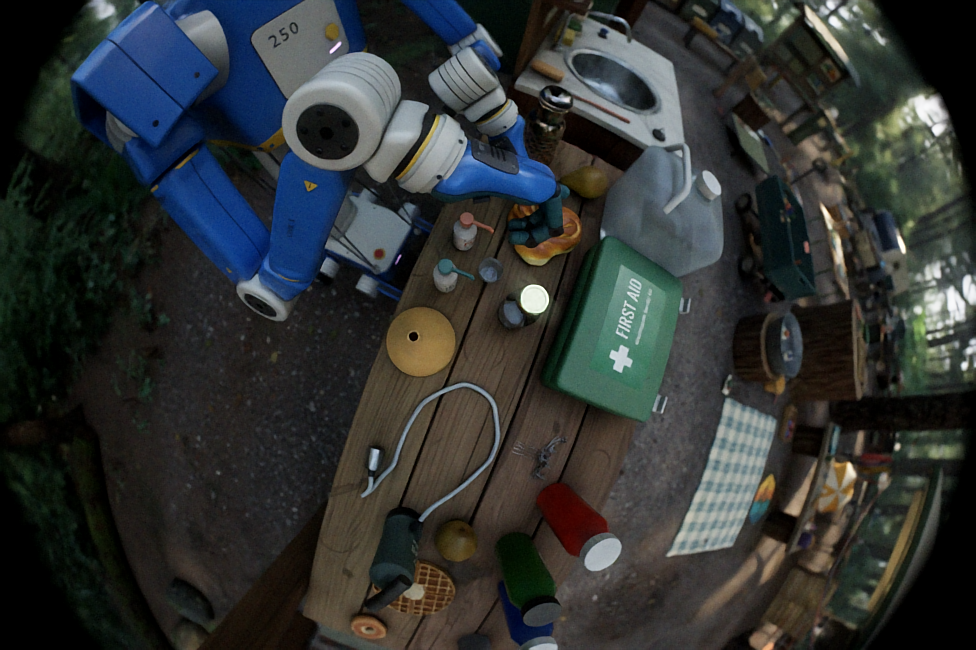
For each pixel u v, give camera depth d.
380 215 1.011
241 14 0.119
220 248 0.245
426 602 0.407
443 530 0.413
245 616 0.193
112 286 1.005
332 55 0.281
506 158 0.201
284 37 0.192
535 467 0.496
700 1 2.174
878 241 2.332
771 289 1.635
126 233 0.959
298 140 0.134
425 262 0.530
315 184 0.174
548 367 0.495
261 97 0.237
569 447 0.509
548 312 0.544
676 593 1.198
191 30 0.078
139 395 0.893
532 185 0.210
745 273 1.562
